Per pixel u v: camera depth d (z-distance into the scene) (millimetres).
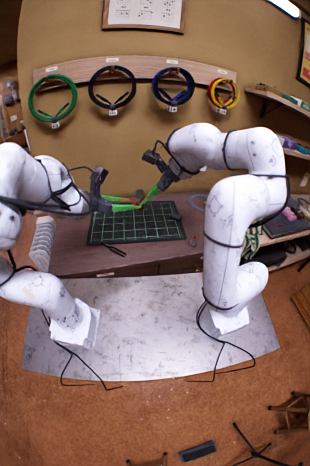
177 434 736
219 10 295
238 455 549
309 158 858
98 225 841
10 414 600
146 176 953
